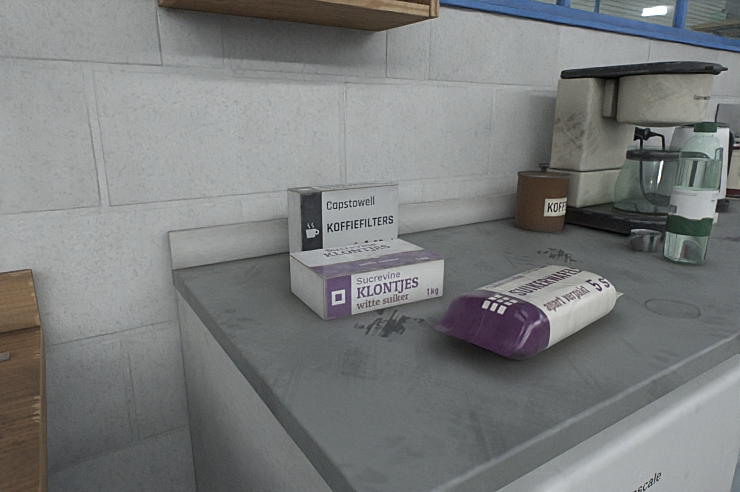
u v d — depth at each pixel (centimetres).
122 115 70.9
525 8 113.7
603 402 42.1
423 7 74.9
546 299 50.4
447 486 32.6
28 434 45.3
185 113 75.5
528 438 37.2
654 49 139.5
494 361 48.9
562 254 86.7
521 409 40.9
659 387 47.1
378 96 93.4
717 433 59.7
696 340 53.7
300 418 39.6
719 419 59.0
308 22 81.0
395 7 72.3
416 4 74.1
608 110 103.1
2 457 42.3
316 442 37.0
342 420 39.3
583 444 46.5
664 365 48.3
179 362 83.5
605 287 56.1
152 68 71.8
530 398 42.5
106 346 76.4
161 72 72.6
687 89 90.6
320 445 36.5
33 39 63.5
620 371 47.1
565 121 106.9
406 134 98.9
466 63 103.4
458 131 106.3
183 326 77.1
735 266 80.2
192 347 73.3
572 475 42.9
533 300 49.8
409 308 62.2
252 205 84.4
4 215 66.0
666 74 90.7
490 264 80.7
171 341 82.0
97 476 80.0
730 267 79.7
